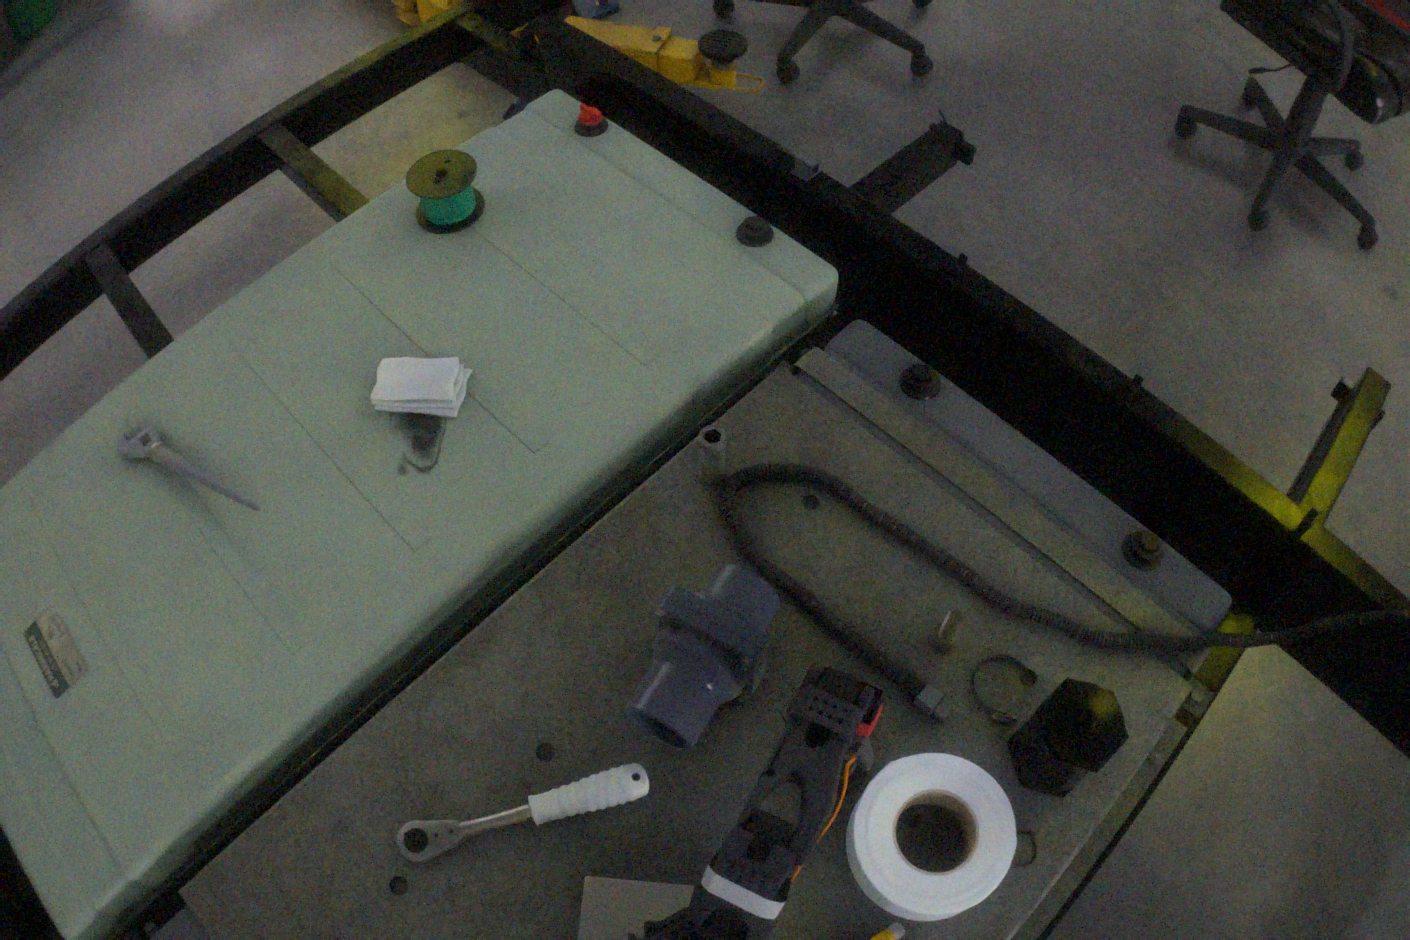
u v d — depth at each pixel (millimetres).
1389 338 2080
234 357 1216
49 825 876
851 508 1121
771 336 1285
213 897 854
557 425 1175
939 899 847
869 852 870
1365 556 1759
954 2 2704
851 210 1349
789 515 1114
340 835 903
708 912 739
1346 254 2226
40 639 990
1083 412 1253
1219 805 1500
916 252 1311
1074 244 2169
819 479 1125
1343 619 1050
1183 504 1218
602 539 1090
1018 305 1270
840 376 1228
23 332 1389
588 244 1332
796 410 1189
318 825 906
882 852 870
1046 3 2741
